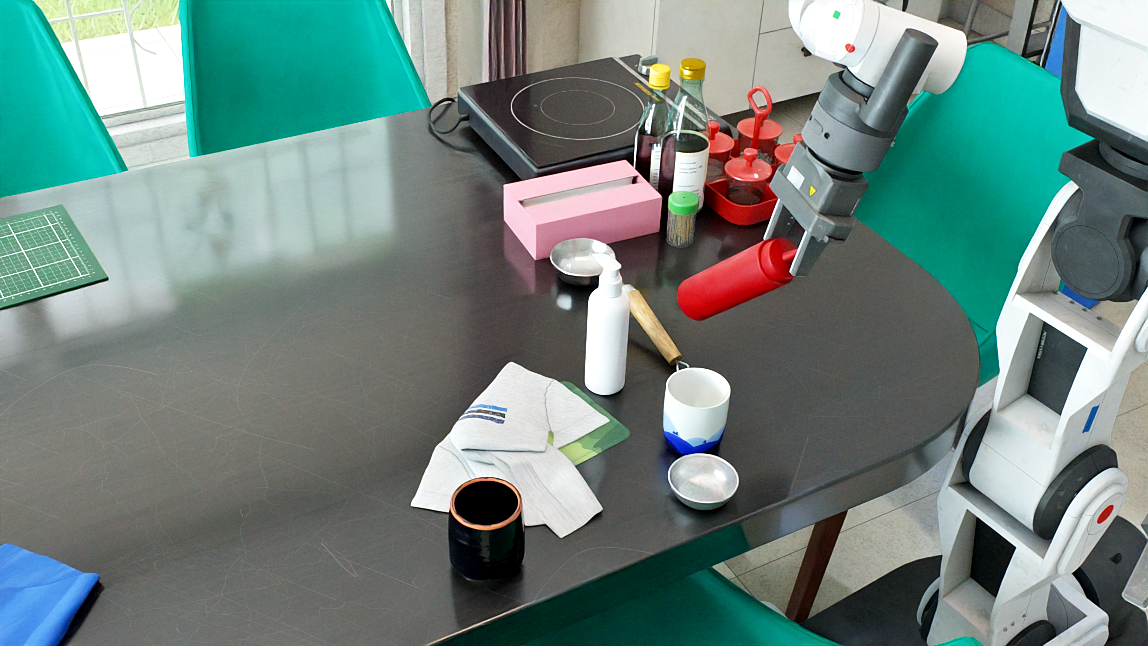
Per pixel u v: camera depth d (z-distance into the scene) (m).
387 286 1.725
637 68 2.166
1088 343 1.443
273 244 1.798
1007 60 2.133
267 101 2.504
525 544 1.350
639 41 3.393
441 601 1.284
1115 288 1.399
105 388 1.535
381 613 1.270
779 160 1.893
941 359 1.633
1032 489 1.579
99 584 1.289
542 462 1.428
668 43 3.342
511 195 1.815
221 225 1.834
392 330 1.646
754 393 1.566
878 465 1.471
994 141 2.173
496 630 1.278
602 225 1.804
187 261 1.757
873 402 1.559
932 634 1.864
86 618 1.254
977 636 1.779
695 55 3.411
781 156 1.898
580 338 1.645
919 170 2.312
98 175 2.343
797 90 3.675
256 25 2.432
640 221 1.831
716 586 1.672
